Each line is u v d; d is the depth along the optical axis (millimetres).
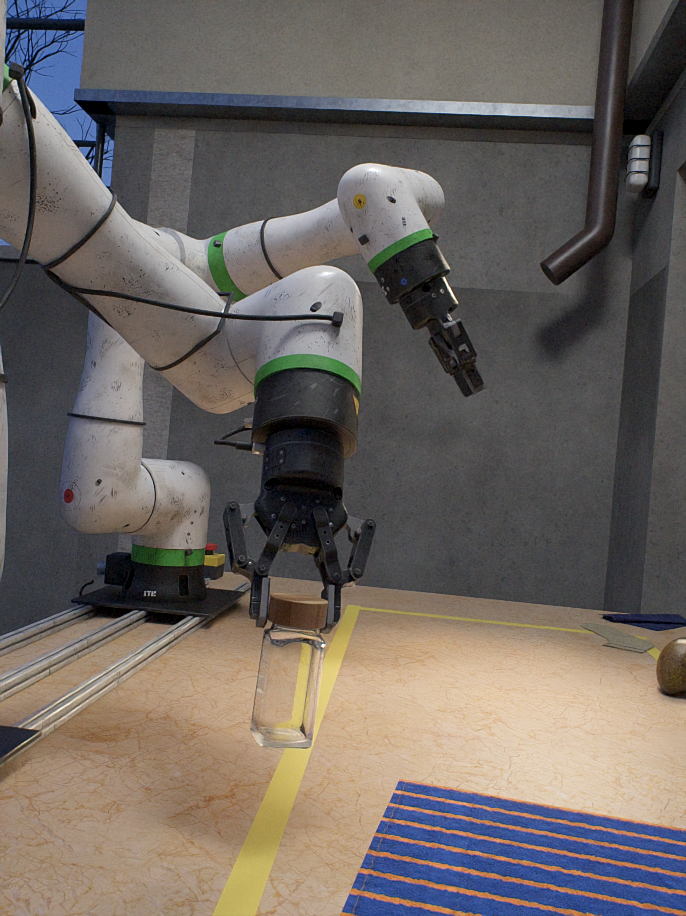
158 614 1415
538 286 2681
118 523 1297
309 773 767
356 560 684
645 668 1332
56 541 2855
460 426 2702
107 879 551
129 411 1280
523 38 2603
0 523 508
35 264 2883
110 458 1260
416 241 1097
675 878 614
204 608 1383
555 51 2591
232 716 912
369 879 574
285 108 2684
